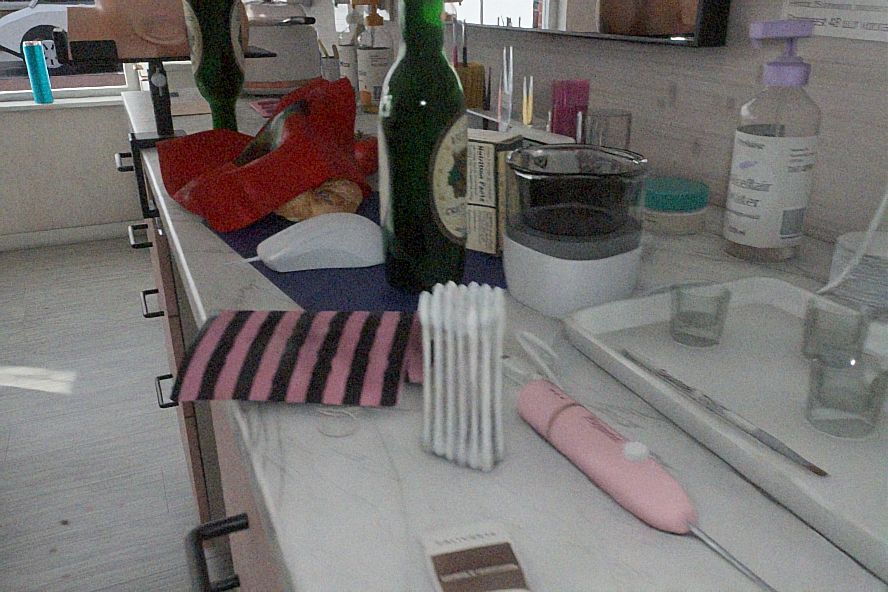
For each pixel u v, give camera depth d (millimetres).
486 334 302
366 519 302
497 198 565
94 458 1939
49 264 3314
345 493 317
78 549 1626
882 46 549
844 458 328
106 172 3557
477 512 305
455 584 260
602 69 854
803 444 338
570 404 339
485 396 314
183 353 1318
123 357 2467
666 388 359
